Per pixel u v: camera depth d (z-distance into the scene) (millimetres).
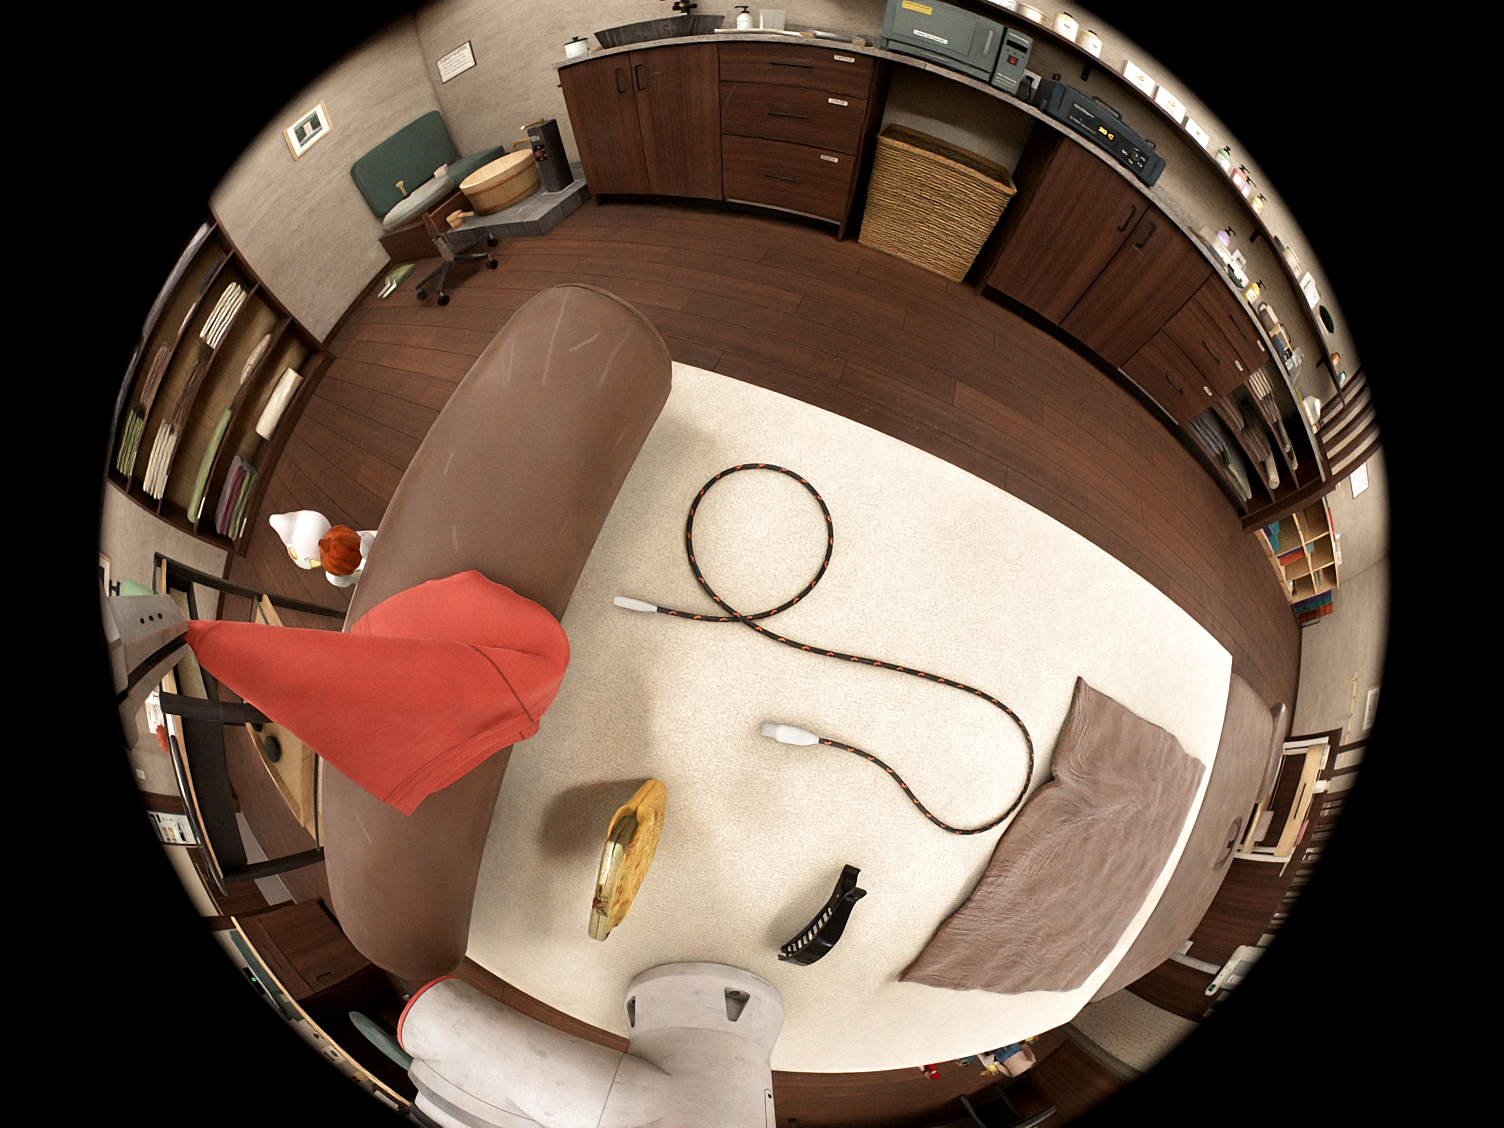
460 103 659
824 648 287
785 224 1213
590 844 248
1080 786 235
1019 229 771
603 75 557
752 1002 181
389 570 155
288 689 70
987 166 779
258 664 57
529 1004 544
